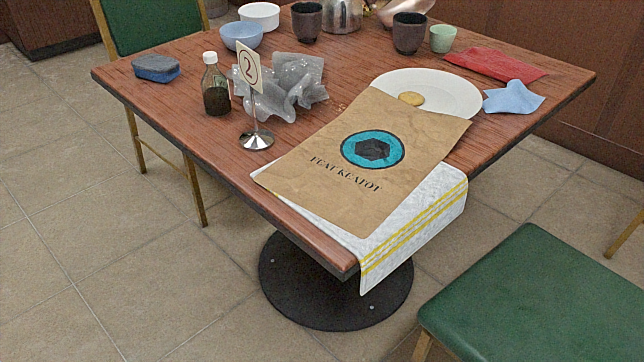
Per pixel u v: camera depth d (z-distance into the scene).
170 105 1.071
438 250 1.719
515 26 2.106
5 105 2.505
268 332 1.466
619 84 1.900
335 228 0.768
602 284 1.032
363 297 1.538
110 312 1.524
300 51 1.282
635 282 1.605
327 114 1.039
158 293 1.580
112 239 1.767
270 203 0.821
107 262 1.683
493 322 0.960
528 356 0.903
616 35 1.831
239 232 1.792
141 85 1.142
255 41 1.240
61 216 1.862
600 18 1.845
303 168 0.886
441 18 2.362
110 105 2.501
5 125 2.359
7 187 1.997
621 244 1.622
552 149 2.185
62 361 1.395
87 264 1.676
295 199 0.819
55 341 1.445
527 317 0.969
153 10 1.733
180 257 1.699
